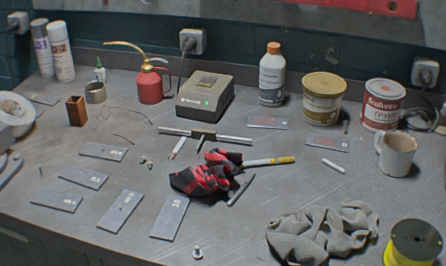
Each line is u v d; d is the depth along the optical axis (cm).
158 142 107.7
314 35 116.9
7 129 97.5
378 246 78.7
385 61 114.7
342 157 102.1
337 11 107.6
